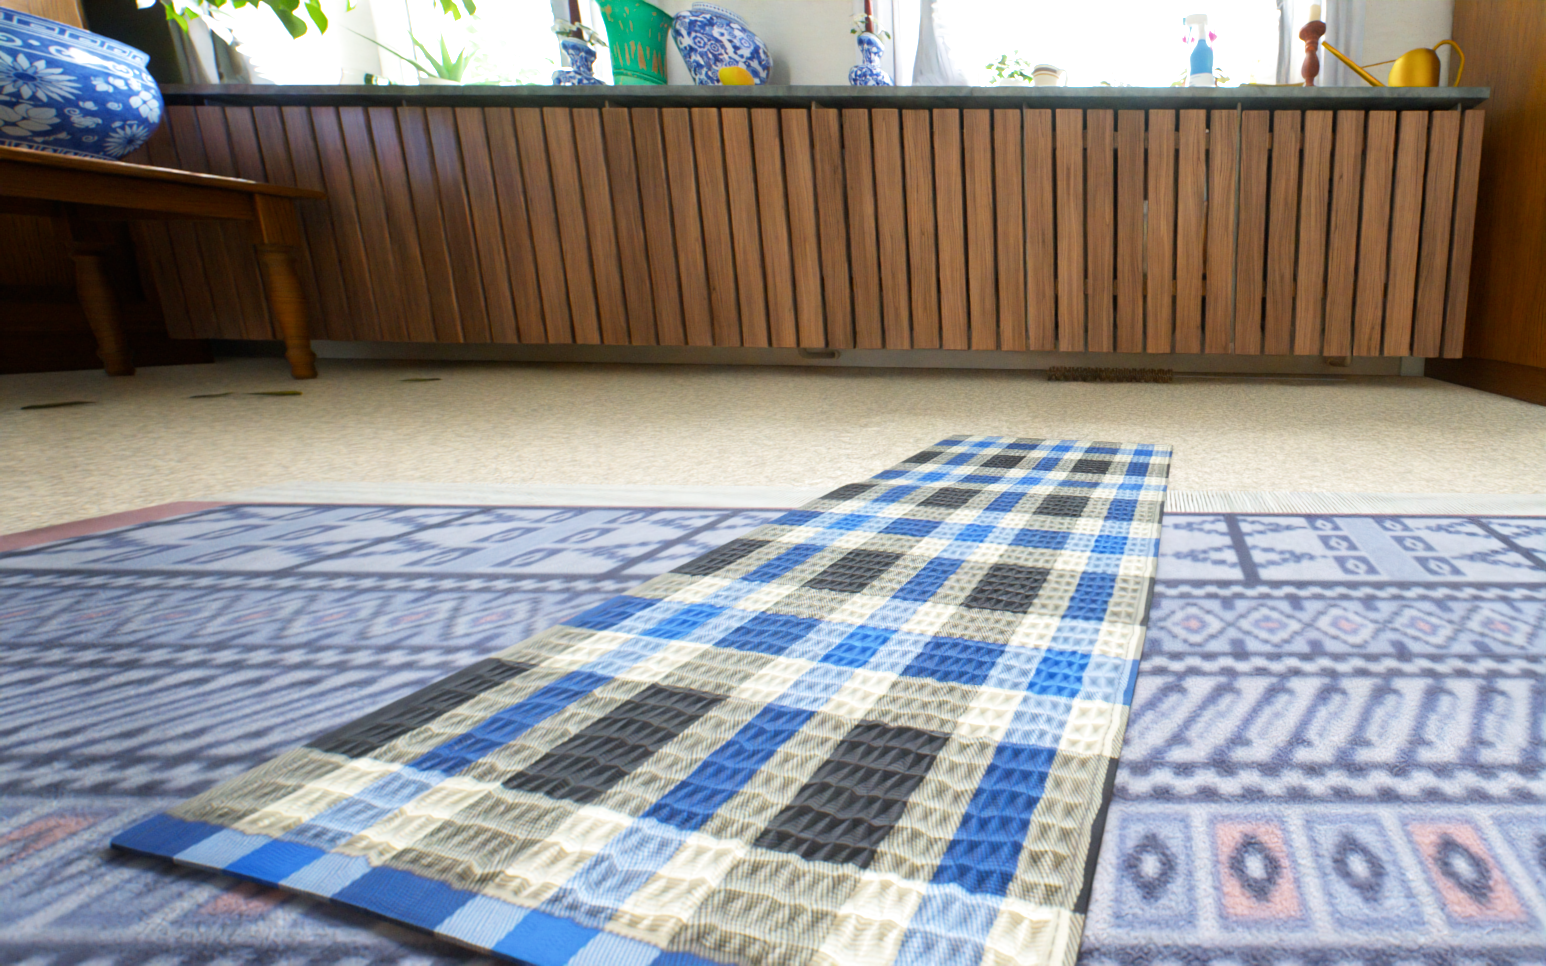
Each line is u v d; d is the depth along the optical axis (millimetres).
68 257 1075
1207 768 171
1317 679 213
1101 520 366
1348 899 133
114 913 127
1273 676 214
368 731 178
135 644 225
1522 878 139
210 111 1050
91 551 307
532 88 1015
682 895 130
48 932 123
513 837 143
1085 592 272
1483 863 142
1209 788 164
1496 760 175
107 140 866
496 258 1076
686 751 172
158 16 1294
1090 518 369
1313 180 1010
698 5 1081
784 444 585
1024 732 182
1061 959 118
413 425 652
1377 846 146
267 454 522
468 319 1096
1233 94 981
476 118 1037
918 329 1072
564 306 1086
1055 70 1068
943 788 160
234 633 233
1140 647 228
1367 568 306
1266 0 1385
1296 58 1192
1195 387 1068
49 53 799
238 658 217
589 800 154
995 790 160
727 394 910
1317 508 415
